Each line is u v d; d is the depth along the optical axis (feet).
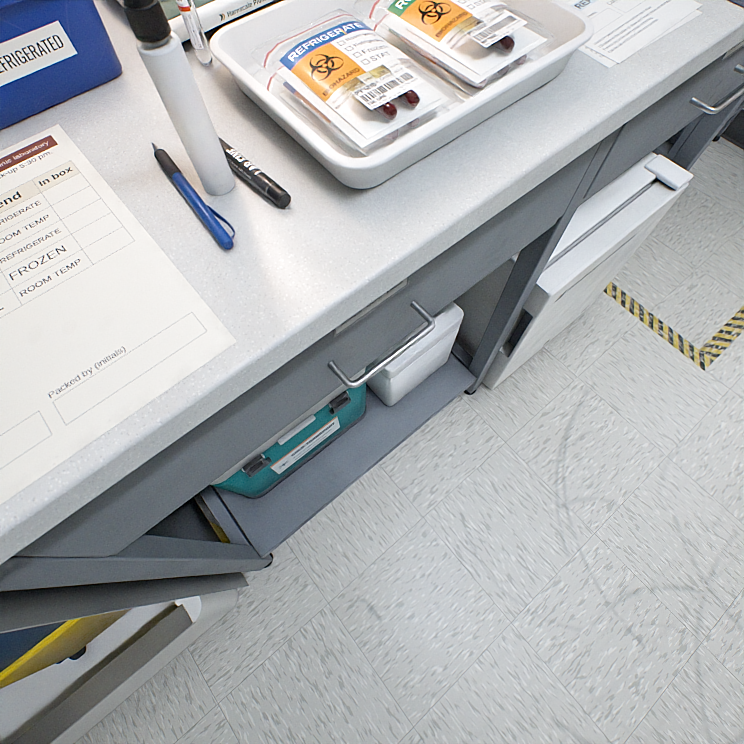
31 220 1.036
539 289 2.582
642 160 2.929
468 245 1.429
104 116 1.191
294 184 1.076
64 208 1.051
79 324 0.913
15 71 1.095
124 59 1.299
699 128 2.771
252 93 1.147
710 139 2.791
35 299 0.941
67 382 0.858
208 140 0.935
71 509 0.833
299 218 1.029
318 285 0.949
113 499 1.102
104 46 1.181
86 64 1.183
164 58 0.773
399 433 3.406
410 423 3.439
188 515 2.891
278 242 1.000
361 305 1.018
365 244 0.994
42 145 1.145
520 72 1.067
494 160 1.102
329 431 3.094
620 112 1.210
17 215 1.043
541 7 1.222
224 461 1.387
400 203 1.045
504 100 1.134
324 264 0.972
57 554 1.115
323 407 2.658
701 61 1.344
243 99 1.215
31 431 0.817
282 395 1.318
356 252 0.985
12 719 2.915
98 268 0.974
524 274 2.330
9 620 1.107
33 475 0.782
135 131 1.164
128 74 1.268
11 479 0.780
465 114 1.019
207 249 0.994
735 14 1.358
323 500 3.200
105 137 1.156
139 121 1.181
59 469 0.787
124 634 3.114
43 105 1.187
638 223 2.752
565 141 1.130
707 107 1.857
